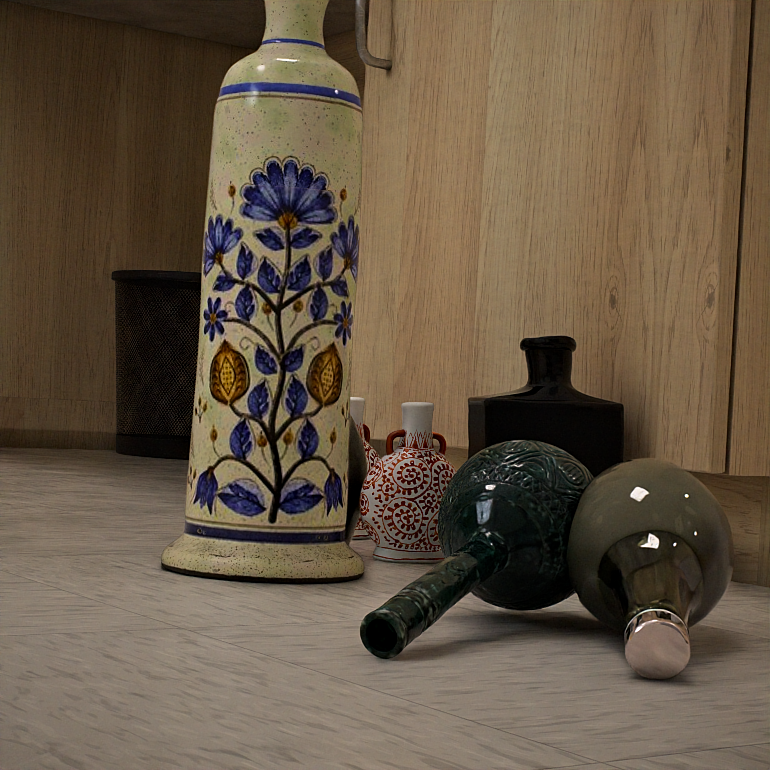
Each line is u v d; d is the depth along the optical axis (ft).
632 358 3.865
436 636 2.736
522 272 4.211
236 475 3.377
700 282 3.698
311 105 3.394
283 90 3.389
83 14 8.607
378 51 4.799
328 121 3.412
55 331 8.600
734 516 3.903
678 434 3.730
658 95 3.838
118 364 8.819
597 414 3.735
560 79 4.127
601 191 3.982
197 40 9.040
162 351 8.213
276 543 3.370
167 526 4.477
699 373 3.687
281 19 3.491
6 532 4.058
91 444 8.740
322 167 3.404
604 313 3.952
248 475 3.370
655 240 3.822
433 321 4.513
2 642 2.425
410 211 4.627
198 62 9.048
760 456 3.744
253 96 3.401
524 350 3.778
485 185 4.354
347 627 2.780
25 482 5.900
